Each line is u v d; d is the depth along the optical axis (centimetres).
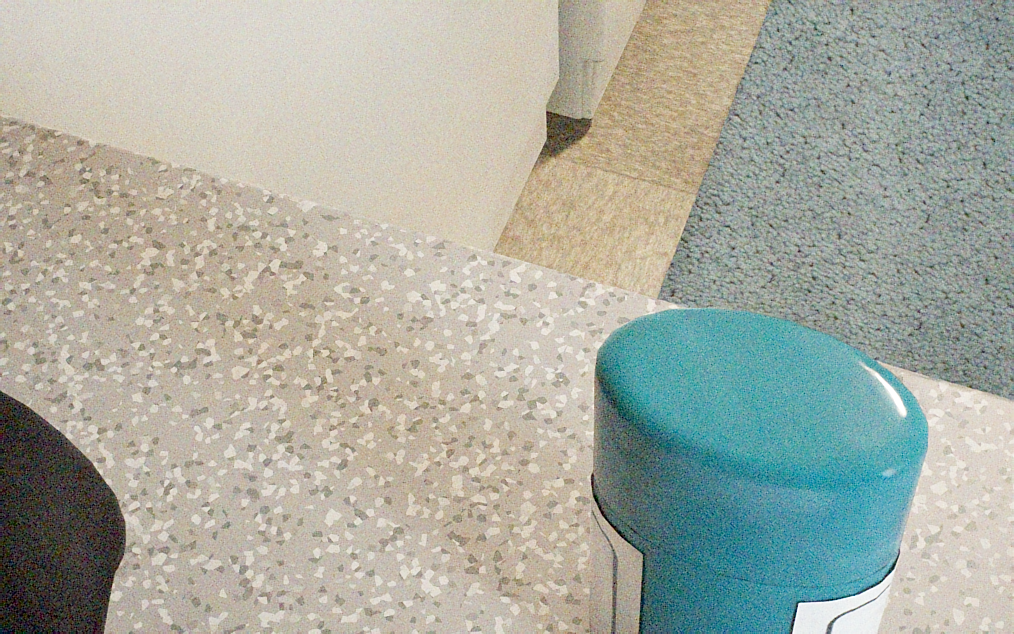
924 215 169.4
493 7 140.3
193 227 55.8
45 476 42.1
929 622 47.9
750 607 40.4
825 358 37.5
